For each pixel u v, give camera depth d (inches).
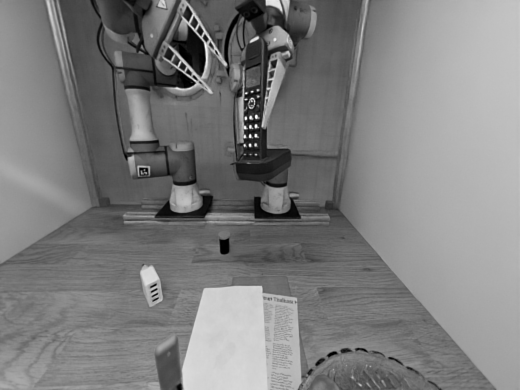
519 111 11.90
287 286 19.51
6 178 21.31
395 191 21.99
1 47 20.78
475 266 14.14
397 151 21.75
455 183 15.57
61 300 17.37
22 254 22.28
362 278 21.11
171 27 14.49
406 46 20.62
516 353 11.93
